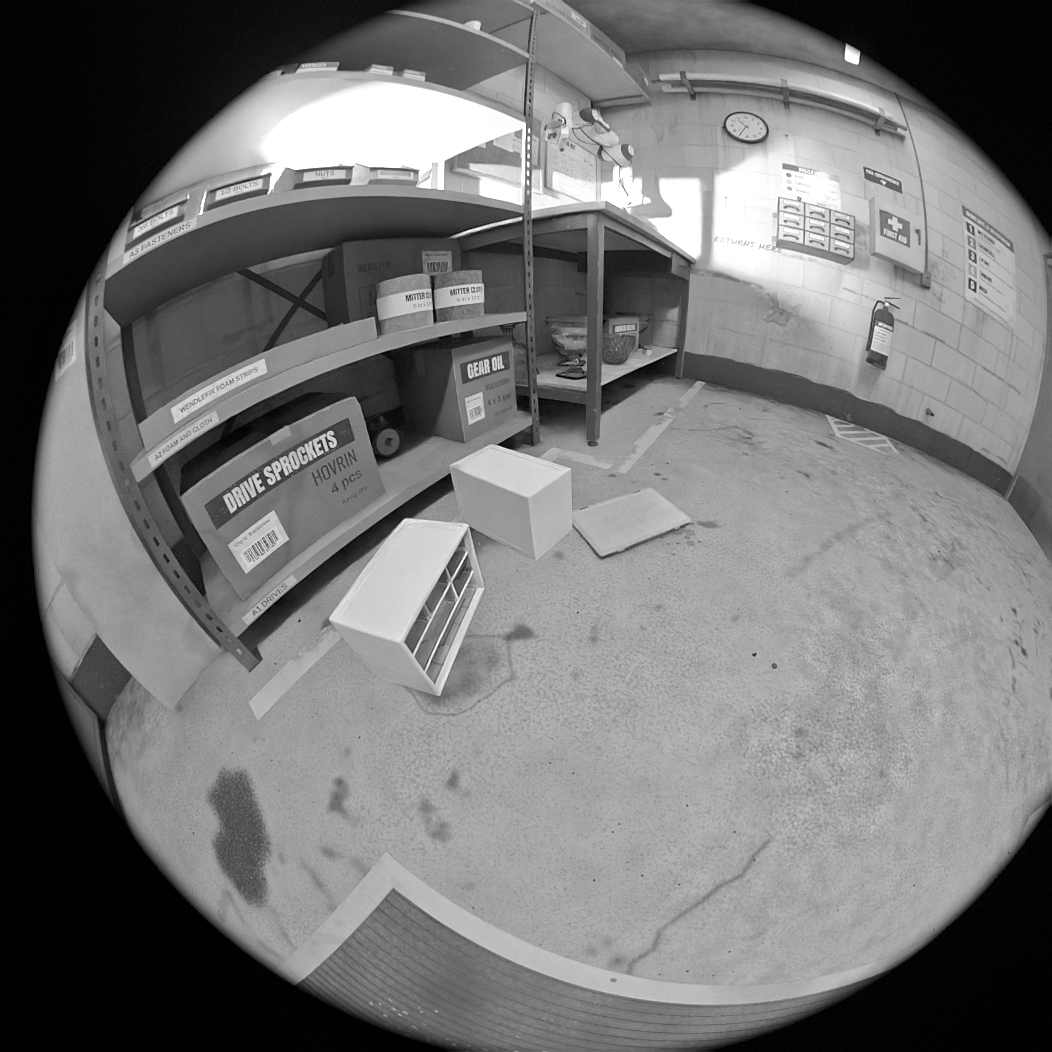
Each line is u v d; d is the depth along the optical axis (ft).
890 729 1.203
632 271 5.031
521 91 2.207
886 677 1.500
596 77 2.318
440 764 1.304
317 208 1.046
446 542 1.826
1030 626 1.196
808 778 1.138
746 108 2.482
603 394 5.984
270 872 0.443
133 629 0.689
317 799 0.968
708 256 5.462
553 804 1.189
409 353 3.016
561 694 1.676
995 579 1.924
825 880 0.619
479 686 1.693
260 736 1.132
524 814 1.140
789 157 3.021
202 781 0.644
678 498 3.198
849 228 3.100
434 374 2.995
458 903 0.714
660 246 4.030
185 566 1.661
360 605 1.429
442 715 1.529
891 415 5.186
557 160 3.865
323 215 1.198
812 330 5.292
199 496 1.116
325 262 1.954
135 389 0.764
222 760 0.864
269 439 1.515
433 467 2.903
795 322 5.396
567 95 2.850
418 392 3.269
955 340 3.272
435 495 3.249
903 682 1.428
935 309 3.258
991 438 3.565
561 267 5.516
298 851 0.661
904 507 3.156
